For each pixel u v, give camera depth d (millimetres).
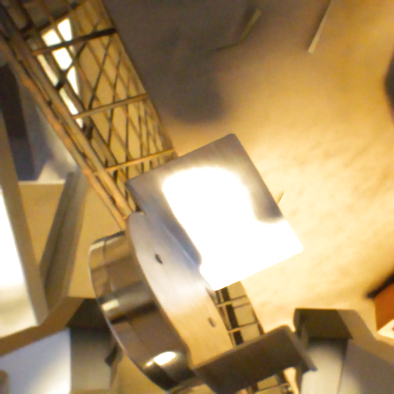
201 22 188
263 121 223
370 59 214
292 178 248
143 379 1608
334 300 322
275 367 82
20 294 394
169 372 88
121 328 84
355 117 232
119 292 87
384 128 240
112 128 404
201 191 132
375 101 229
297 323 102
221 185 132
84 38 196
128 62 889
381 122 237
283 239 147
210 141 223
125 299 86
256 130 225
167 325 85
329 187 257
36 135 795
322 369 92
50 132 836
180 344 86
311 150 239
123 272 89
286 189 252
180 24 187
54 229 694
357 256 298
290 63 207
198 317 104
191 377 91
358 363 88
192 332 91
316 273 300
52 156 866
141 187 127
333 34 203
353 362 89
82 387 91
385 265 310
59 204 769
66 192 812
